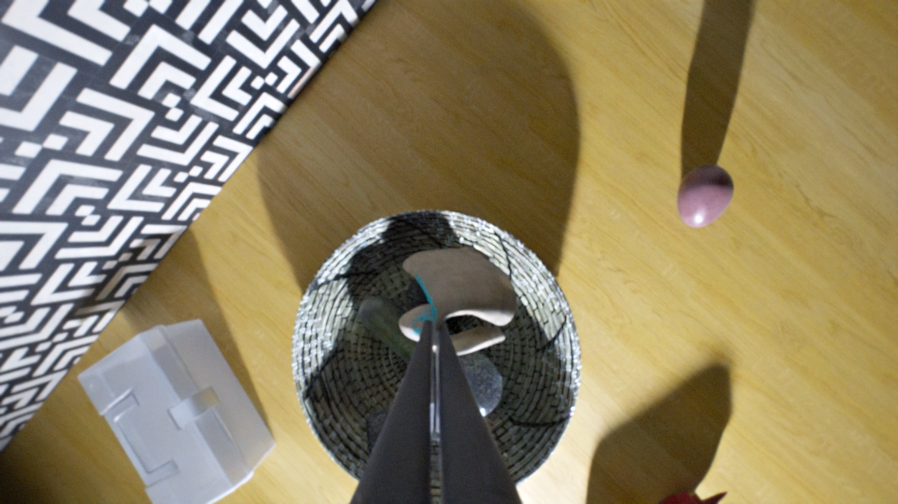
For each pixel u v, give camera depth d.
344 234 0.555
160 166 0.455
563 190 0.517
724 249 0.497
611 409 0.523
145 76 0.363
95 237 0.459
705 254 0.500
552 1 0.507
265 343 0.577
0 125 0.303
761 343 0.497
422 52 0.529
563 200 0.517
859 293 0.481
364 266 0.526
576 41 0.506
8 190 0.344
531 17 0.511
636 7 0.495
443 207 0.536
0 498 0.646
